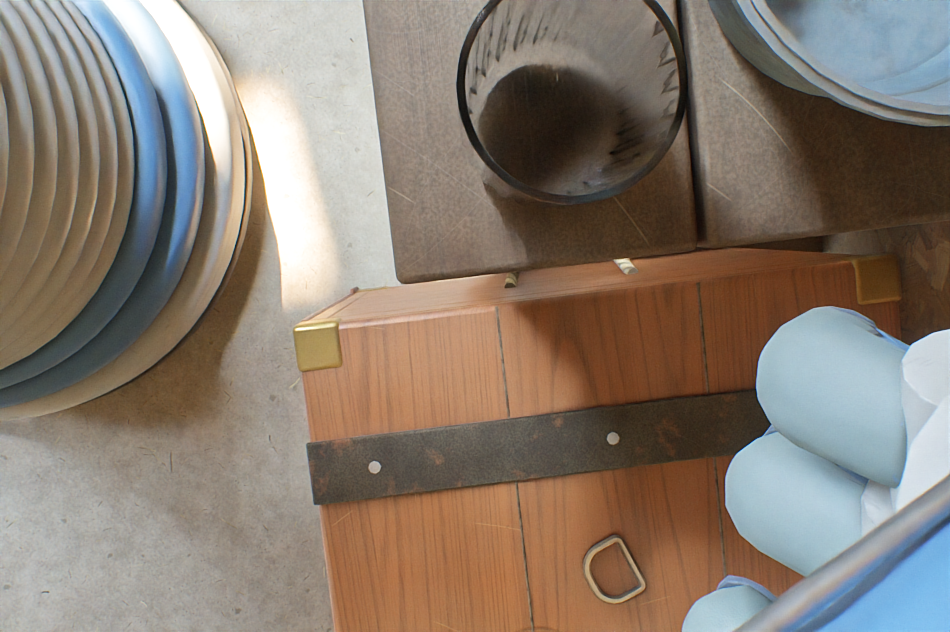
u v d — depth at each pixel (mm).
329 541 740
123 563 1246
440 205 364
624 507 744
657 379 736
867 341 143
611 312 731
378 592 745
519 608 749
